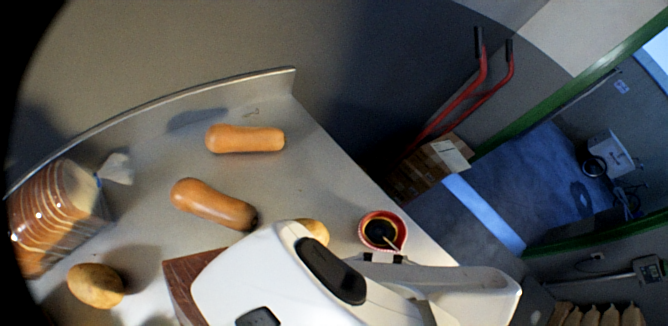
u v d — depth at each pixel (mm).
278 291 52
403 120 1171
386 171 1263
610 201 3606
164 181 227
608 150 2961
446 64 796
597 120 3444
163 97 215
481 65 616
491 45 831
